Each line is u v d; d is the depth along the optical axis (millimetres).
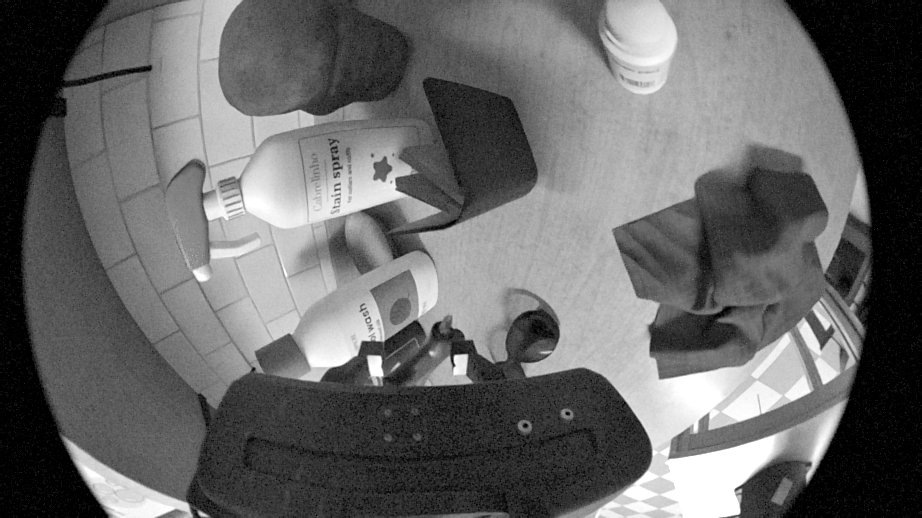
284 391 89
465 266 292
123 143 103
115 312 124
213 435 55
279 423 73
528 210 213
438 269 327
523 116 180
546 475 62
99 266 105
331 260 462
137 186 142
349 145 180
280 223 171
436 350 141
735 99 64
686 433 233
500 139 154
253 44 91
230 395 77
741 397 534
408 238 346
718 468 142
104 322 94
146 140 131
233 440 57
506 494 56
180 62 121
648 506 1055
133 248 156
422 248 333
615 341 194
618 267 173
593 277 192
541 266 224
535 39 141
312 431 74
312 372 522
